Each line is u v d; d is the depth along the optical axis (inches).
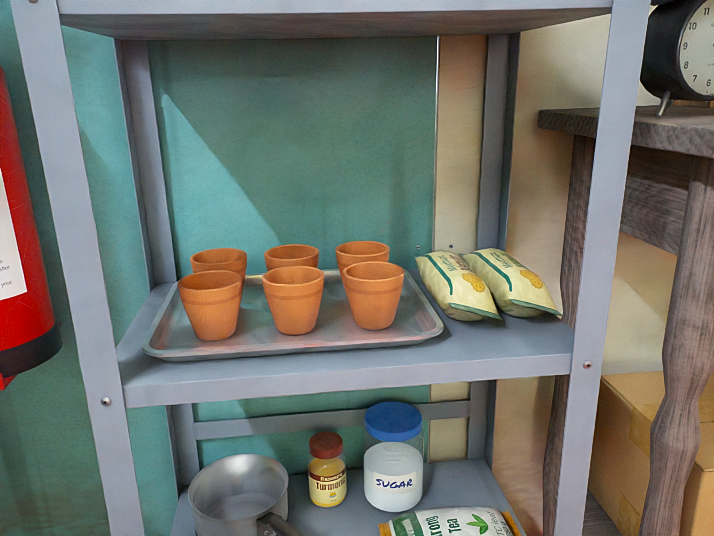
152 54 28.95
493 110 31.21
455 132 31.82
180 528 32.82
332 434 34.38
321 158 31.45
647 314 36.75
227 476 34.19
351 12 18.19
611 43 19.25
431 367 22.43
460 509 30.91
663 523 25.40
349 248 29.32
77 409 34.43
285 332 24.64
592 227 21.22
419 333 23.30
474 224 33.60
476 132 31.95
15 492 35.67
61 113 18.05
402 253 33.66
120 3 17.40
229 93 29.90
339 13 18.22
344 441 37.20
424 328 25.05
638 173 25.61
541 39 30.81
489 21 22.44
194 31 23.74
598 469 34.83
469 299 24.82
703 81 23.26
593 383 23.33
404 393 36.59
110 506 22.60
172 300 27.83
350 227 32.83
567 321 32.54
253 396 21.96
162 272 31.95
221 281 25.49
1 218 25.28
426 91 30.97
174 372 22.16
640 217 25.64
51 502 36.17
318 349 23.21
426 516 30.75
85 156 30.08
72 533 37.03
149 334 23.84
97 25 20.66
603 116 19.98
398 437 31.97
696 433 23.90
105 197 30.83
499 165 32.19
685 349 22.74
